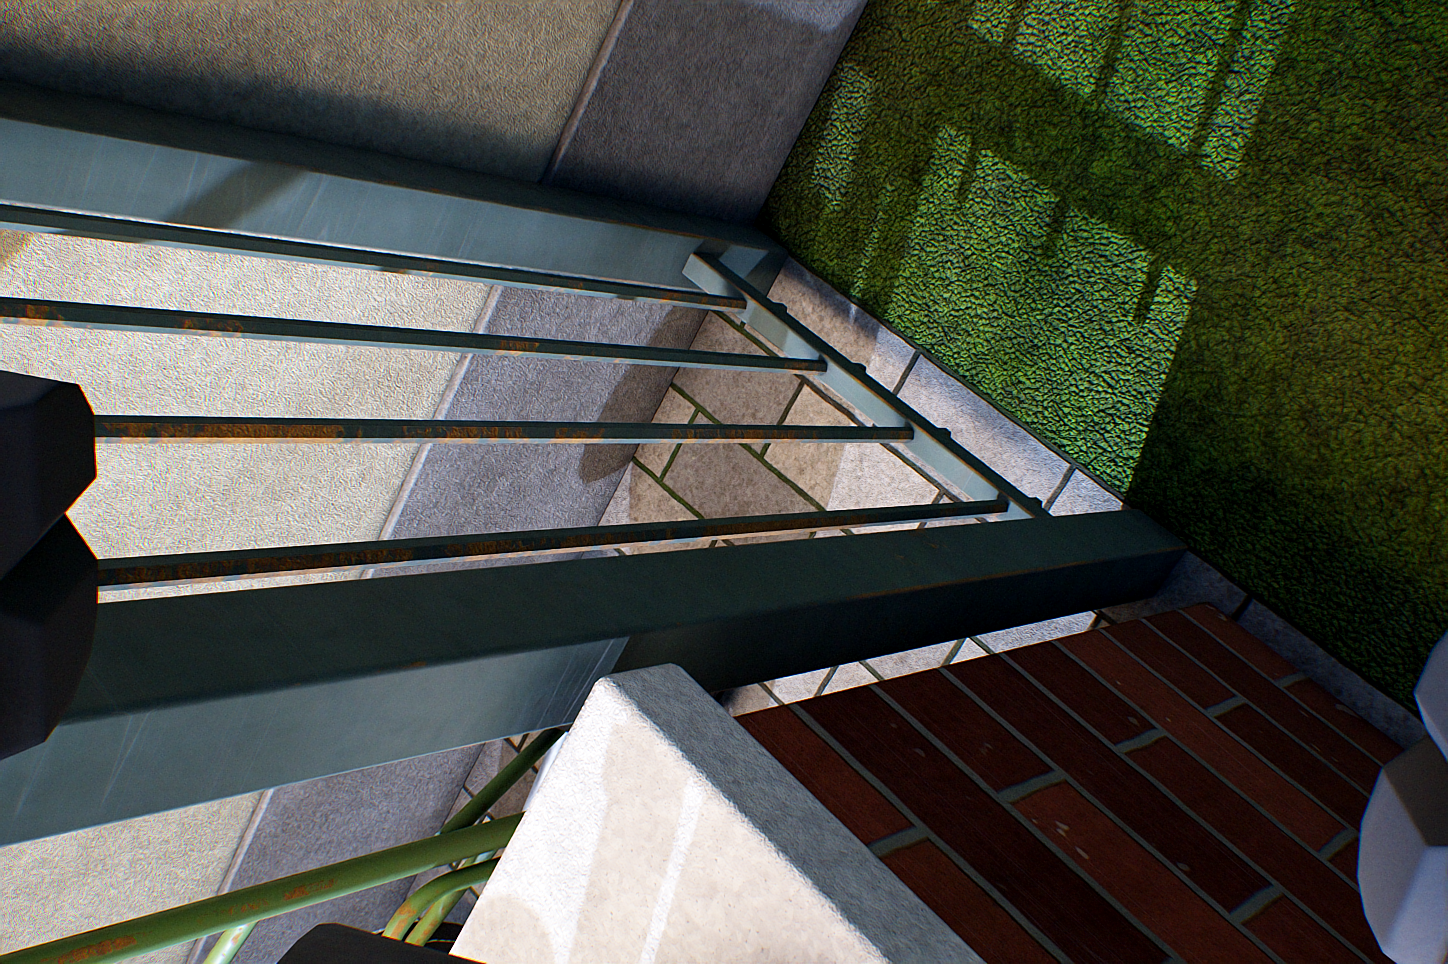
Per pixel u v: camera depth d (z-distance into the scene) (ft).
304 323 3.083
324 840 5.869
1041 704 3.251
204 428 2.553
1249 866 3.053
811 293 5.258
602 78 4.441
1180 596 4.523
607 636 2.428
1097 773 3.089
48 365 3.773
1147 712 3.497
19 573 0.230
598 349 3.787
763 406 5.394
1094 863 2.756
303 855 5.830
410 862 4.248
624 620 2.486
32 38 3.255
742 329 5.437
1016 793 2.846
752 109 5.000
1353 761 3.873
